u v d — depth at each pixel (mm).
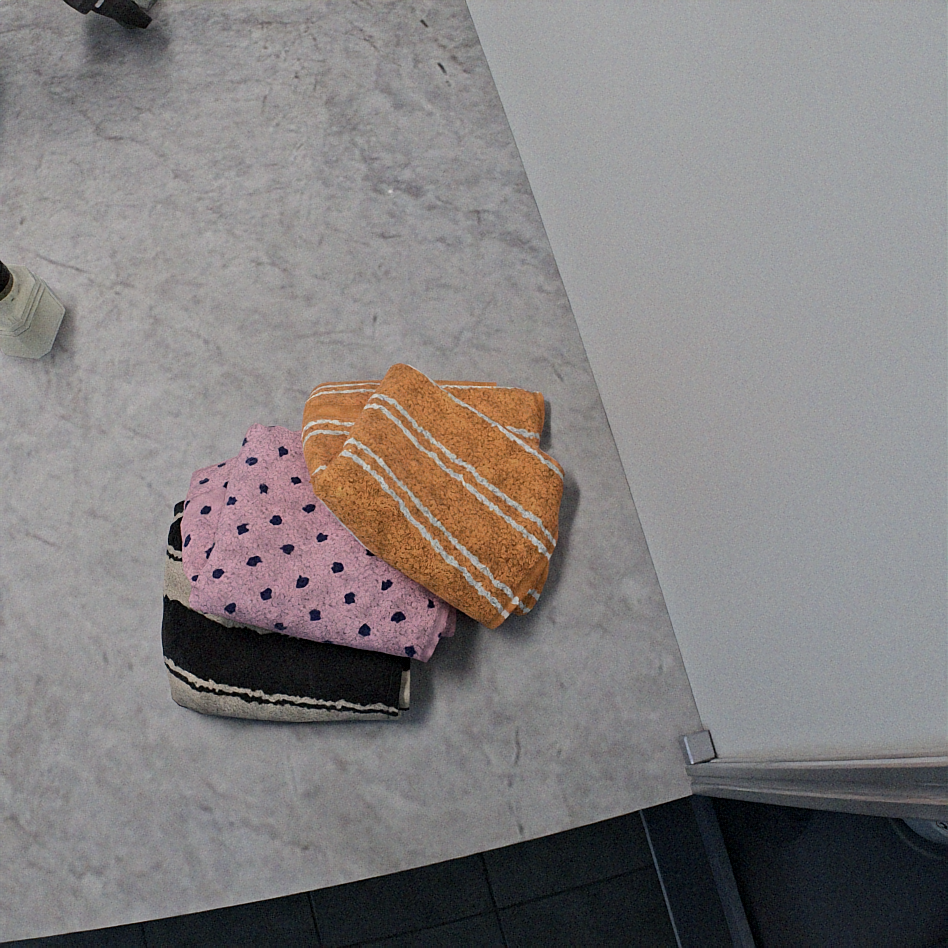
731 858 835
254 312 664
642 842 1348
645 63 392
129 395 637
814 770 330
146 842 521
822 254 280
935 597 255
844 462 298
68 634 570
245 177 713
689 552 505
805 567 349
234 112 741
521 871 1330
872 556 291
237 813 530
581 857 1339
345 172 715
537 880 1325
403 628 530
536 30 570
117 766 539
